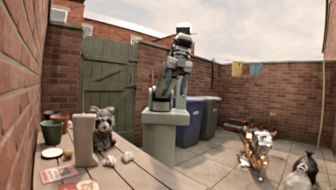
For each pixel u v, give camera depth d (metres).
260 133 1.692
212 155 2.276
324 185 1.187
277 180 1.470
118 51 2.136
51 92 1.557
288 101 2.909
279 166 1.793
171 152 1.148
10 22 0.205
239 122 3.541
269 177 1.556
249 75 3.599
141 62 2.419
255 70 3.042
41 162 0.450
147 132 1.118
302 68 2.684
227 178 1.615
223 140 2.986
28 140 0.461
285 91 2.962
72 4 5.438
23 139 0.369
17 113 0.312
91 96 1.910
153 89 1.104
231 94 3.962
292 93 2.846
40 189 0.316
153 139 1.095
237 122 3.581
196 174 1.722
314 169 1.248
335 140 1.923
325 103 2.332
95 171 0.469
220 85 4.212
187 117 1.076
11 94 0.264
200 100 2.538
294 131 2.779
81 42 1.761
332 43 2.527
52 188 0.335
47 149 0.539
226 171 1.779
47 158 0.479
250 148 1.832
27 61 0.456
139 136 2.477
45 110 1.515
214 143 2.813
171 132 1.131
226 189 1.405
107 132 0.661
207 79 3.755
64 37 1.607
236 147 2.595
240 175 1.663
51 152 0.521
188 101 2.388
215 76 4.027
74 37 1.694
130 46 2.264
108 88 2.050
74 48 1.707
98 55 1.914
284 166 1.775
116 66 2.133
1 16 0.151
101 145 0.638
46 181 0.352
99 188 0.378
